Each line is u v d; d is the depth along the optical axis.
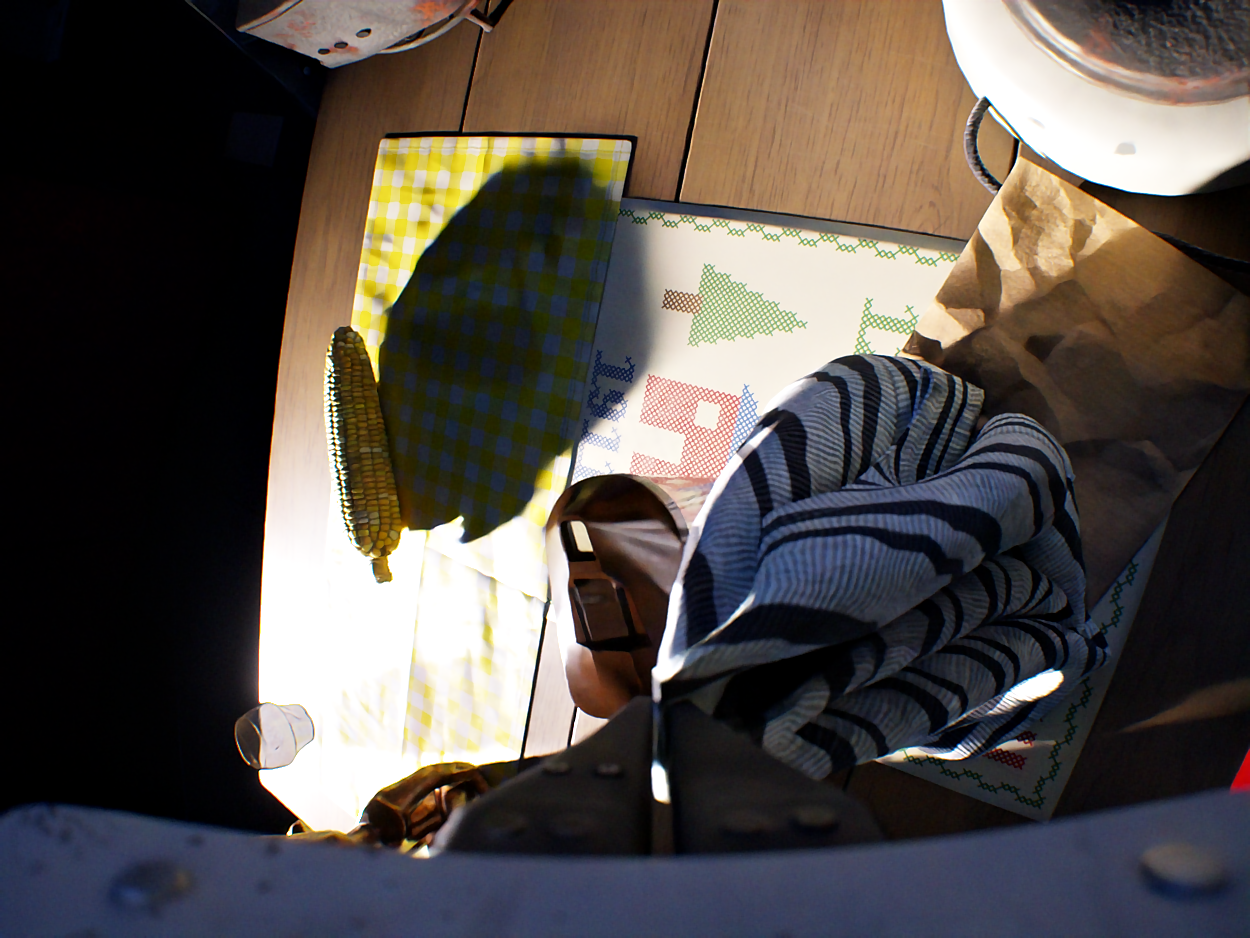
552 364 0.458
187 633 2.287
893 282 0.350
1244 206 0.262
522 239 0.465
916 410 0.273
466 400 0.498
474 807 0.070
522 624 0.486
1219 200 0.268
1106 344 0.299
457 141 0.491
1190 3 0.209
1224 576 0.277
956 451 0.302
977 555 0.192
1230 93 0.211
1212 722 0.279
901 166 0.343
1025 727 0.317
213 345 2.053
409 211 0.519
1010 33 0.254
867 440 0.247
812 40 0.360
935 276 0.339
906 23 0.334
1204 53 0.209
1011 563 0.264
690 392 0.412
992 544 0.201
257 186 1.897
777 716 0.147
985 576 0.242
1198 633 0.283
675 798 0.079
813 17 0.359
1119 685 0.303
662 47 0.406
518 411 0.475
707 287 0.402
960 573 0.194
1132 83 0.229
